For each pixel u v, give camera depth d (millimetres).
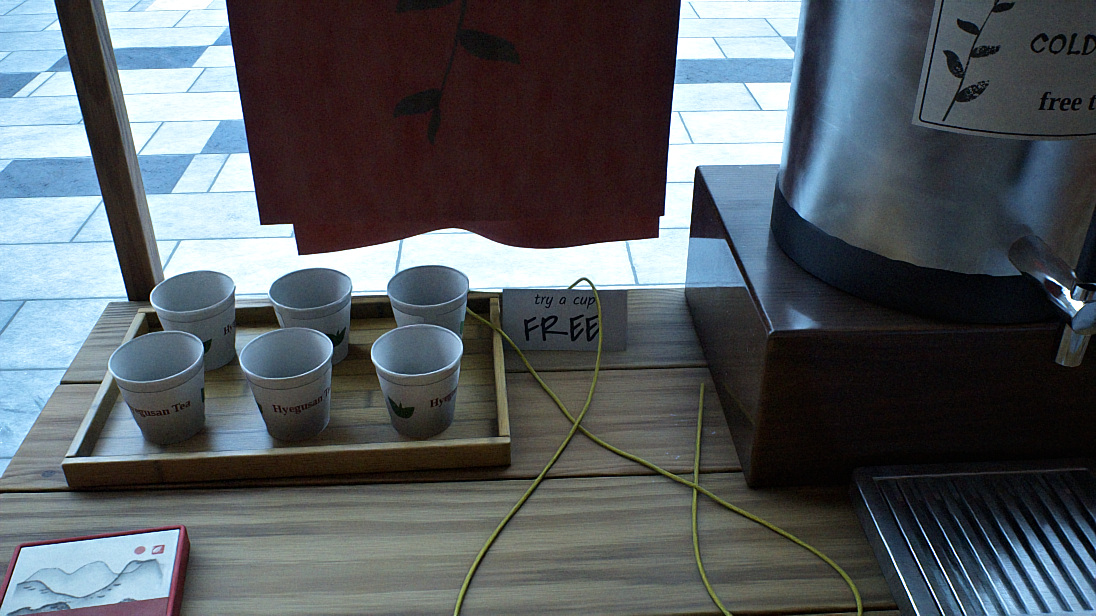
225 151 3158
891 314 609
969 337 600
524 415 725
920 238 585
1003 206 560
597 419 721
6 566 595
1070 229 571
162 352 705
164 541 592
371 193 855
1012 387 622
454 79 806
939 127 549
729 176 786
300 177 843
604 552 608
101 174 803
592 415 725
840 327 596
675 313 846
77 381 761
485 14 780
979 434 641
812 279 646
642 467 676
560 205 870
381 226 917
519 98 817
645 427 713
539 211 872
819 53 599
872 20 551
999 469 639
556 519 632
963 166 554
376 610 568
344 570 595
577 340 796
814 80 609
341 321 752
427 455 664
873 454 645
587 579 589
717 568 596
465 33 787
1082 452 654
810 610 569
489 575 592
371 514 636
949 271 587
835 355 602
